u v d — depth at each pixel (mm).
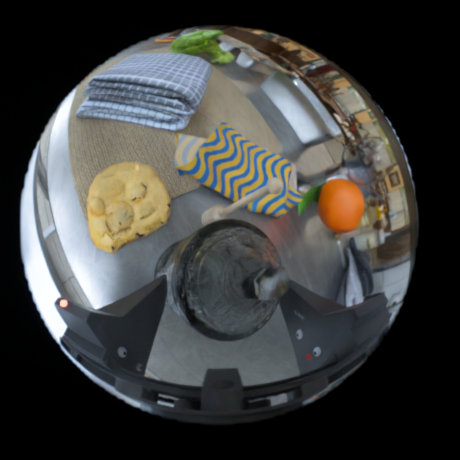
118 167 164
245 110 311
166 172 206
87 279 141
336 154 557
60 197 136
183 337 178
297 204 325
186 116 194
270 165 279
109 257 160
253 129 305
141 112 174
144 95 150
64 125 134
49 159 123
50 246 682
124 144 184
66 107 126
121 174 161
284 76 307
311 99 395
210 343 191
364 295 324
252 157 276
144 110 173
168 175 206
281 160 279
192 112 180
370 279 313
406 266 332
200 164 203
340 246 390
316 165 417
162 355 159
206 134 247
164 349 163
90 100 131
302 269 298
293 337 87
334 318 55
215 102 275
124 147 183
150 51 230
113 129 178
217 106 274
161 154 206
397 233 517
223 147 242
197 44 198
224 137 251
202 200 226
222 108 279
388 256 478
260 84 400
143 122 192
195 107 173
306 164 385
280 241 281
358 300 295
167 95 155
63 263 724
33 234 158
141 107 171
